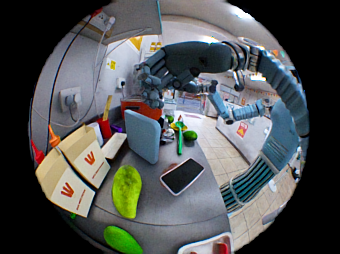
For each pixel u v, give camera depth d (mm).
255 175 232
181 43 74
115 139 334
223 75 3290
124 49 376
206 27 531
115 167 214
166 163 271
